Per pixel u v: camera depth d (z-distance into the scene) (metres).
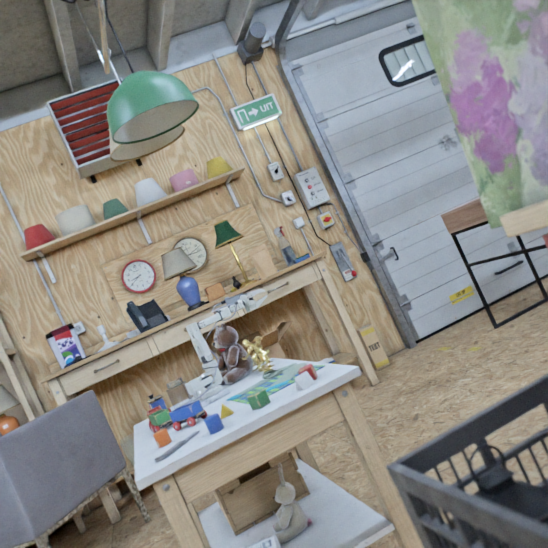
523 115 0.986
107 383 4.016
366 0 4.719
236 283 4.081
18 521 2.526
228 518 1.974
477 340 3.784
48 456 2.730
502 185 1.088
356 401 1.598
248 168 4.378
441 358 3.741
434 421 2.703
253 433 1.539
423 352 4.115
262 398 1.606
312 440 3.252
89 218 3.913
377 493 1.609
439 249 4.592
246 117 4.356
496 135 1.062
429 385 3.285
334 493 1.955
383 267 4.477
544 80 0.923
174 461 1.454
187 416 1.801
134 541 2.941
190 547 1.470
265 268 3.899
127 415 4.023
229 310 2.225
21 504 2.523
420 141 4.647
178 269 3.728
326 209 4.477
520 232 1.038
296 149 4.473
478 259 4.656
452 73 1.124
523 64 0.952
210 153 4.327
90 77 4.191
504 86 1.007
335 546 1.604
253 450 1.534
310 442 3.232
